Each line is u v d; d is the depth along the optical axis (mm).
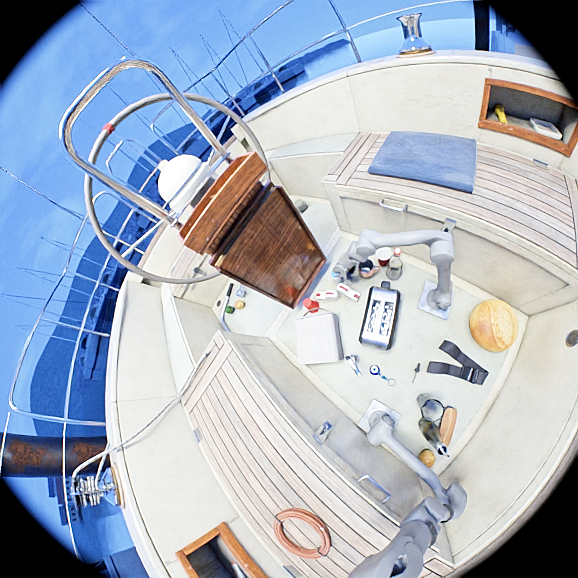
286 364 826
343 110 668
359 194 623
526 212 208
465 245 432
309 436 382
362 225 838
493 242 322
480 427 302
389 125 592
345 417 614
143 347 781
